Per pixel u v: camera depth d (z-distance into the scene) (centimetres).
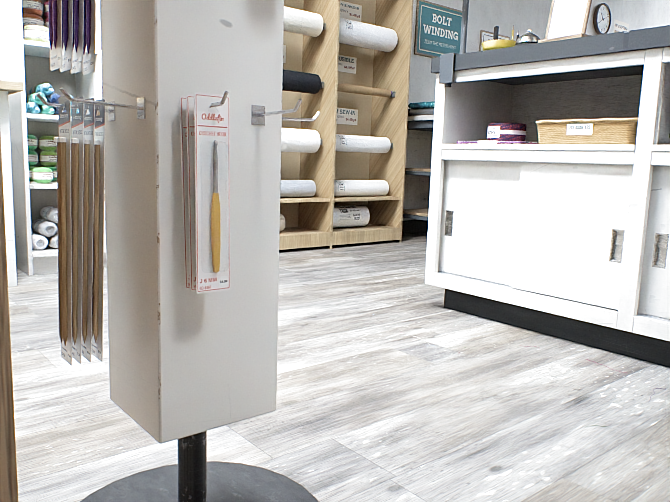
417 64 449.2
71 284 74.1
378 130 420.2
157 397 72.1
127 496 93.8
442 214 227.5
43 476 103.1
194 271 67.2
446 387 149.9
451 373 159.9
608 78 216.9
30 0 269.9
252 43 73.2
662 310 169.1
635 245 169.2
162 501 92.0
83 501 92.9
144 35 67.7
